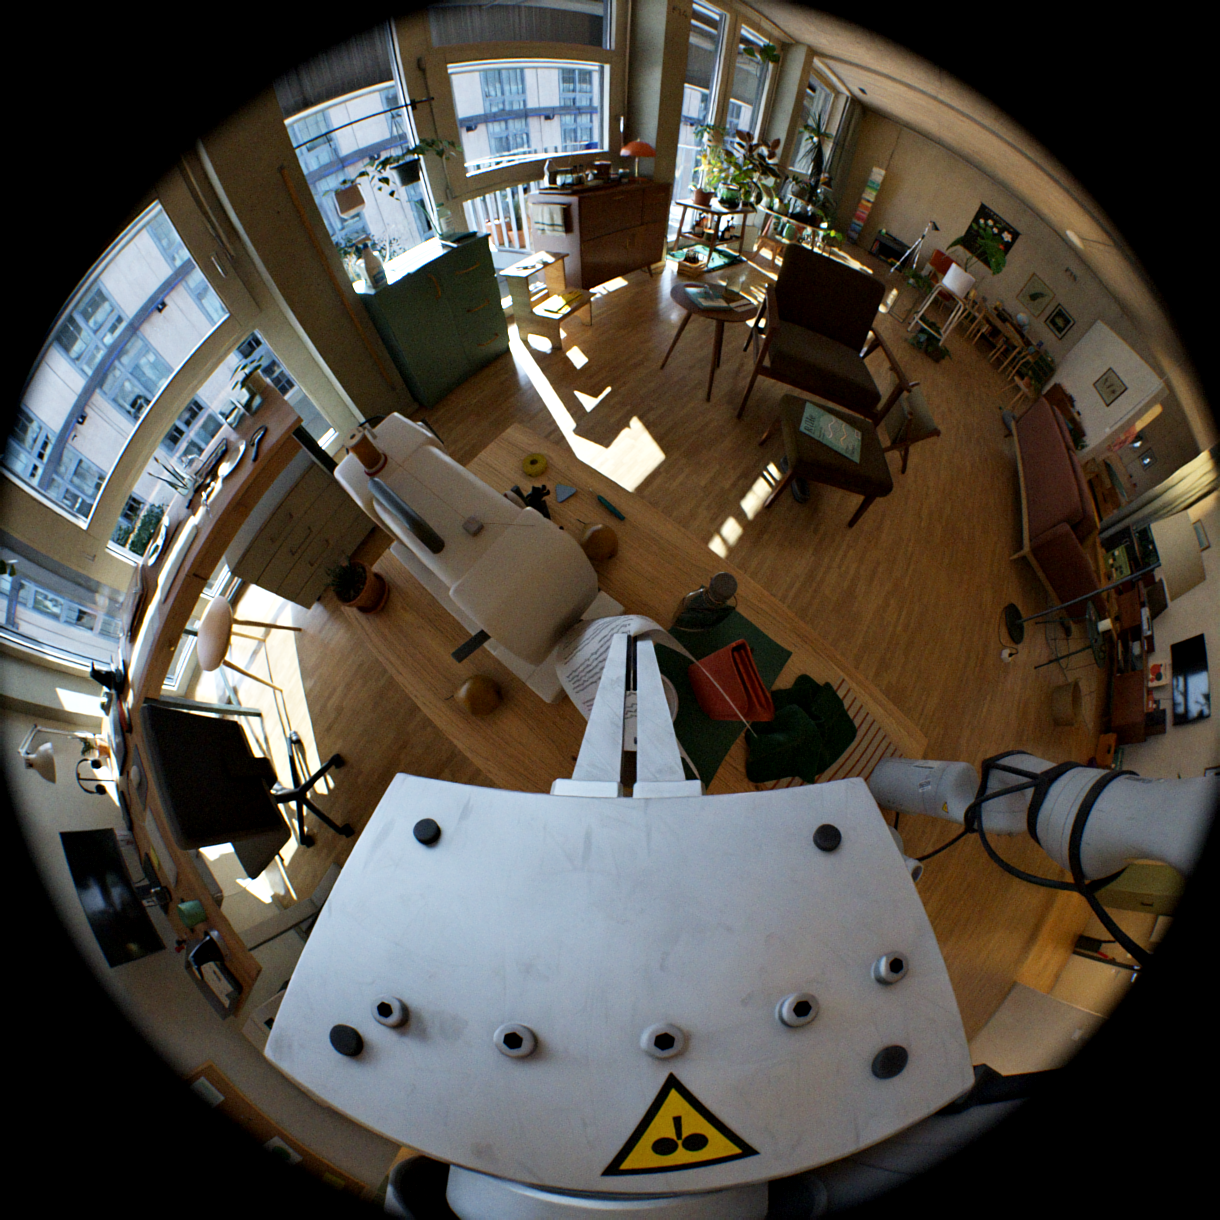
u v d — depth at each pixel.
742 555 1.429
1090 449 1.335
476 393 1.660
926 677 1.305
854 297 1.098
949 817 0.310
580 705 0.351
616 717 0.122
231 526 0.704
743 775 0.526
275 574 0.998
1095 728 1.152
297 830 1.060
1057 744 1.162
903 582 1.425
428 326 1.209
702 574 0.610
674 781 0.092
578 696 0.338
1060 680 1.287
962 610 1.399
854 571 1.428
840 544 1.461
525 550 0.302
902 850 0.363
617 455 1.544
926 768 0.399
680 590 0.602
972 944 0.837
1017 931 0.764
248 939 0.473
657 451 1.555
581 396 1.646
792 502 1.508
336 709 1.226
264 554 0.906
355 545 1.330
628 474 1.517
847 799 0.063
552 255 1.371
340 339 0.973
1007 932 0.791
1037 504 1.269
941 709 1.264
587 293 1.595
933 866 1.051
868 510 1.521
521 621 0.299
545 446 0.676
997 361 2.589
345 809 1.116
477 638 0.366
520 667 0.480
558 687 0.475
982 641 1.356
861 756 0.530
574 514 0.635
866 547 1.464
